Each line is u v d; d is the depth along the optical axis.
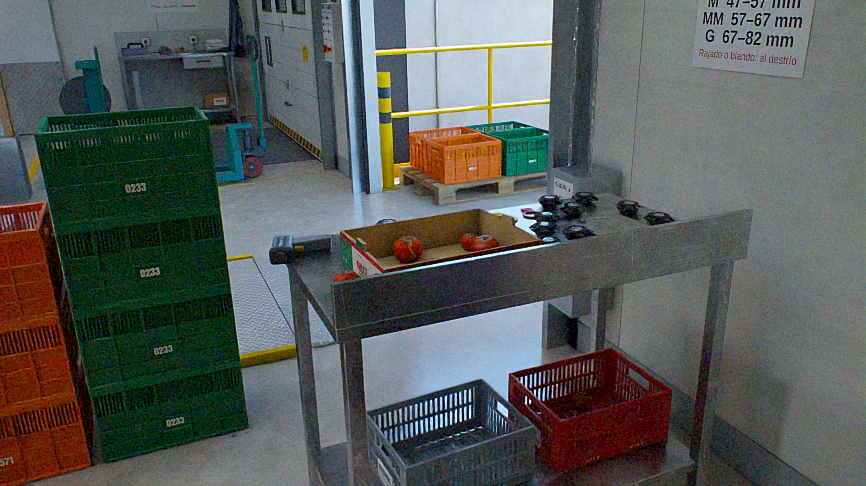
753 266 2.182
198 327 2.485
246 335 3.335
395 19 6.208
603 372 2.406
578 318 3.140
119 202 2.256
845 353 1.934
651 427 2.242
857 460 1.953
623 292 2.813
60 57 8.601
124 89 8.800
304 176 6.380
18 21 8.238
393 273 1.461
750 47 2.064
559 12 2.715
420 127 7.018
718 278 1.886
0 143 5.616
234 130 6.192
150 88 8.912
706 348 1.970
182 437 2.588
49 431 2.380
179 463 2.490
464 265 1.521
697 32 2.243
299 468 2.447
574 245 1.623
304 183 6.143
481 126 6.199
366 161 5.672
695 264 1.795
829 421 2.016
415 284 1.486
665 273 1.764
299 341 2.019
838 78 1.830
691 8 2.255
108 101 8.290
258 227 5.003
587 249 1.642
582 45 2.800
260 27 8.681
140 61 8.775
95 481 2.410
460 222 1.890
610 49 2.657
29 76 8.443
